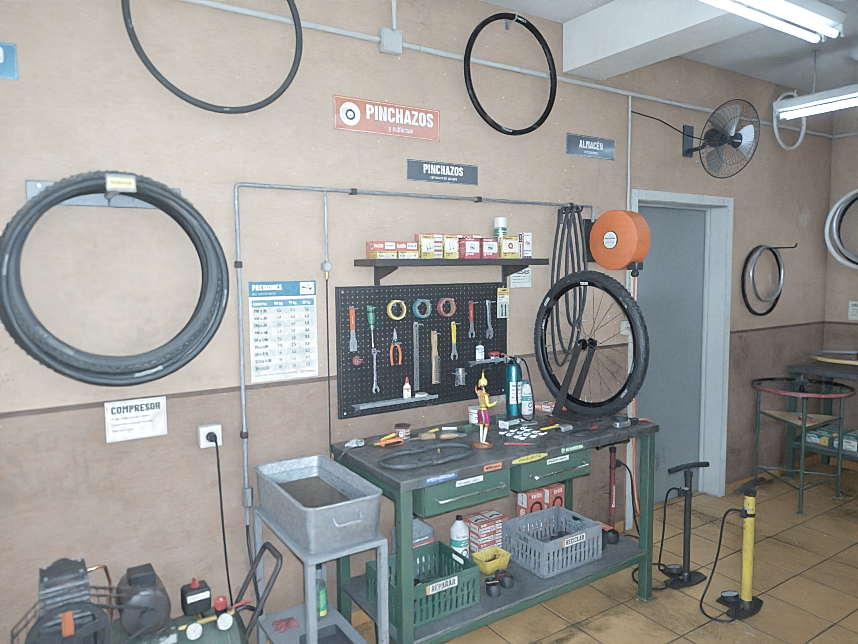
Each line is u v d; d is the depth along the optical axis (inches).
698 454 183.52
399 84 114.53
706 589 123.24
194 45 94.95
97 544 92.12
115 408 92.11
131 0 89.93
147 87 91.80
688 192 162.93
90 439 90.72
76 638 77.71
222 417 100.90
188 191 95.84
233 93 98.54
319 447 110.53
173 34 93.25
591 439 111.93
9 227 77.60
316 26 104.21
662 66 154.08
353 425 113.93
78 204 87.13
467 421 125.57
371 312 112.27
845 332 201.65
